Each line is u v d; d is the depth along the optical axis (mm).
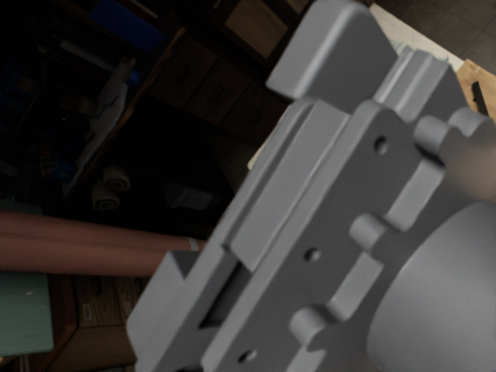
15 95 1434
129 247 479
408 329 54
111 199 1551
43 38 1360
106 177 1488
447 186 51
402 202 50
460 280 52
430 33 1659
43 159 1484
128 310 1284
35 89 1433
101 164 1548
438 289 52
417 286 54
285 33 1992
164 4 1421
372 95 55
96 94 1581
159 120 2109
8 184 1561
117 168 1535
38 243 394
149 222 2574
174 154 1952
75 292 1191
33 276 426
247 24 1832
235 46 2094
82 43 1463
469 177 56
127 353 1364
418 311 53
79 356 1210
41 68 1493
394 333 55
